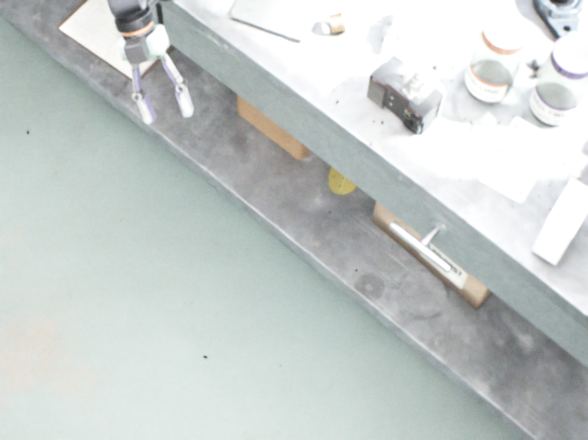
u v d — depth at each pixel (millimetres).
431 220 1475
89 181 2451
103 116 2520
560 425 1903
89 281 2349
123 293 2332
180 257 2358
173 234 2382
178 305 2312
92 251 2378
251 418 2198
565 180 1382
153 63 2282
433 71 1400
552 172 1388
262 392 2219
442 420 2166
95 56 2303
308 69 1478
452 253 1502
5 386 2261
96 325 2305
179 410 2215
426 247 1457
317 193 2133
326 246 2084
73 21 2340
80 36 2322
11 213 2431
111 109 2526
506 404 1928
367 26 1501
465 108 1436
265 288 2314
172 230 2386
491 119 1427
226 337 2274
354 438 2164
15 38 2630
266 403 2209
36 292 2346
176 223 2392
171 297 2320
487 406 1957
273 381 2227
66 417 2225
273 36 1504
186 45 1663
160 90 2256
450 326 1999
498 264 1424
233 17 1522
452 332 1993
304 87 1466
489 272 1459
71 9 2360
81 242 2389
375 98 1438
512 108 1432
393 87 1394
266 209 2126
